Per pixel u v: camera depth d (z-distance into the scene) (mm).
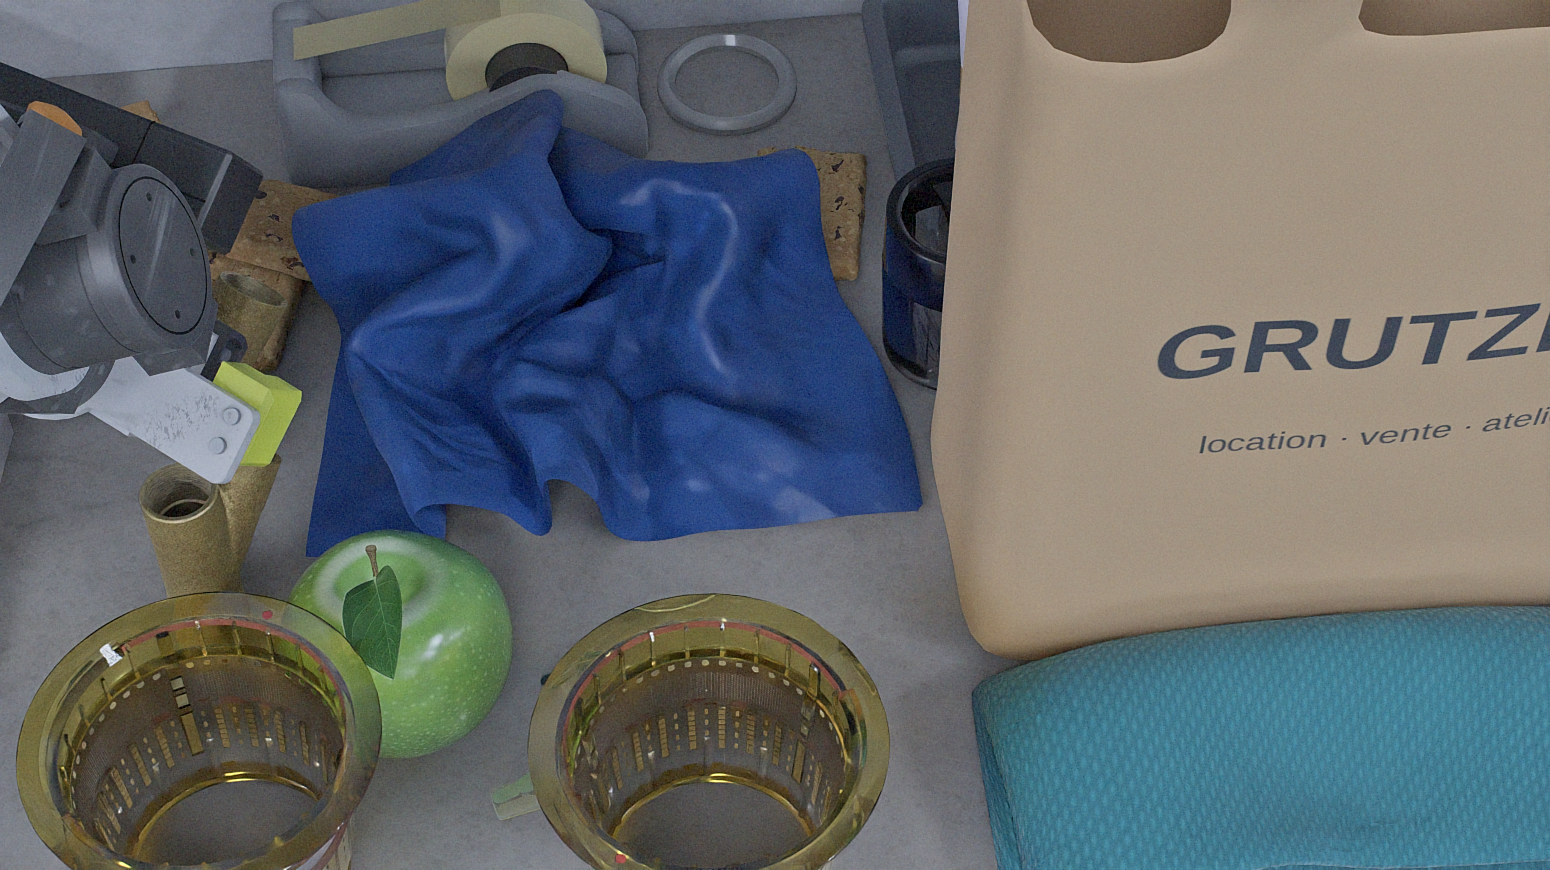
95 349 805
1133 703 911
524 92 1096
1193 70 751
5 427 1029
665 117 1154
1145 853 890
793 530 1015
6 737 955
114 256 785
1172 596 954
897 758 952
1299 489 914
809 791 918
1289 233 813
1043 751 909
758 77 1170
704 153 1141
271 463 953
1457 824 913
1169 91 757
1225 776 904
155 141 864
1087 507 905
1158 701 912
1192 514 921
